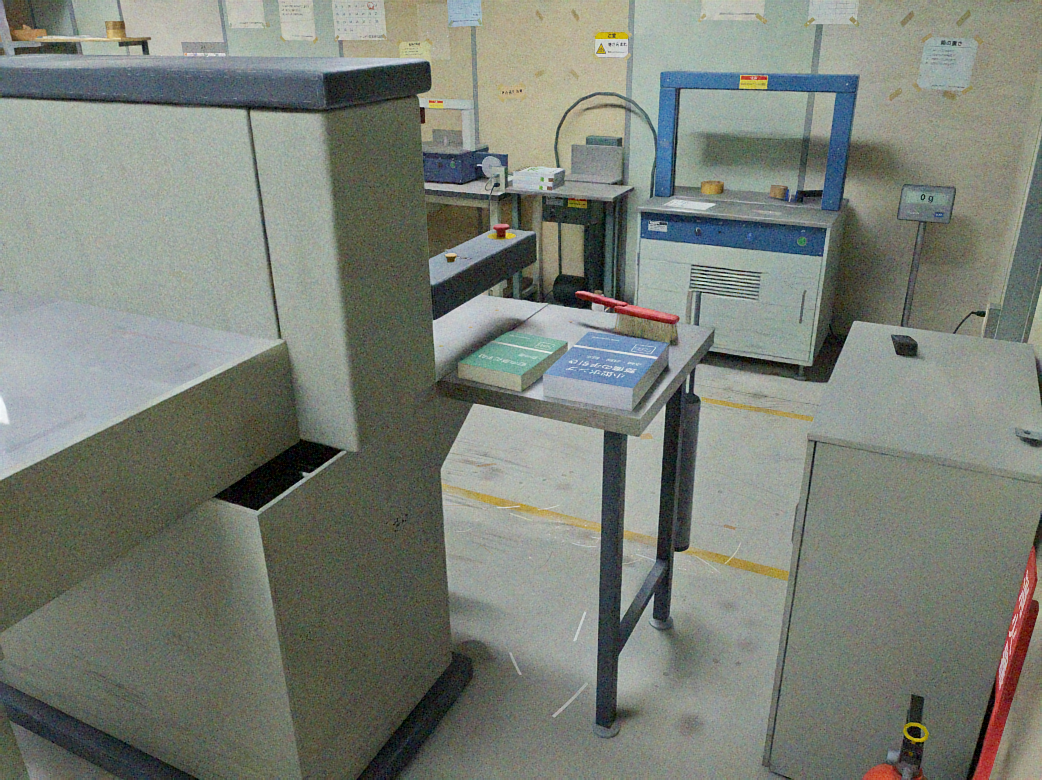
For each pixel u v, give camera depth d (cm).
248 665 158.9
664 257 396.8
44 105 161.4
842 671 171.7
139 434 129.6
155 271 165.0
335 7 489.6
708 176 430.3
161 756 188.9
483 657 229.0
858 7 372.9
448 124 485.6
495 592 254.3
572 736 203.7
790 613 172.5
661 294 404.5
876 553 158.6
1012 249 312.3
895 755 142.7
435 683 210.8
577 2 426.9
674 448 215.3
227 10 524.3
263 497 225.3
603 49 429.6
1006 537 146.6
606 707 200.6
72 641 187.4
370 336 155.6
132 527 131.4
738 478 313.0
